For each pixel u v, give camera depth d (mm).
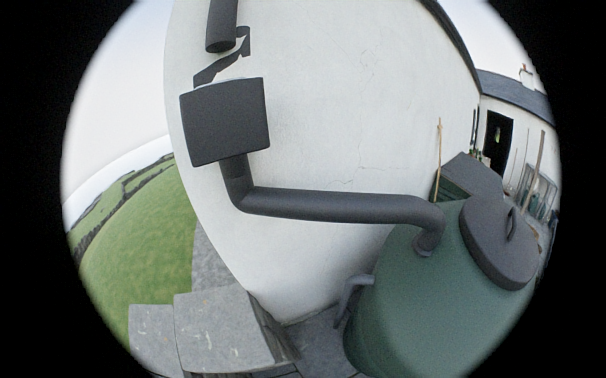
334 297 1012
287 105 368
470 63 882
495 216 252
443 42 586
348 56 380
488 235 217
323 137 451
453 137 1100
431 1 285
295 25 278
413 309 250
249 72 292
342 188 564
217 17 151
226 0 134
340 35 338
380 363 228
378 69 443
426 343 150
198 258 1577
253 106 219
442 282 245
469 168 1047
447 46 627
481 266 184
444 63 657
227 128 213
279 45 292
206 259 1585
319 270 718
